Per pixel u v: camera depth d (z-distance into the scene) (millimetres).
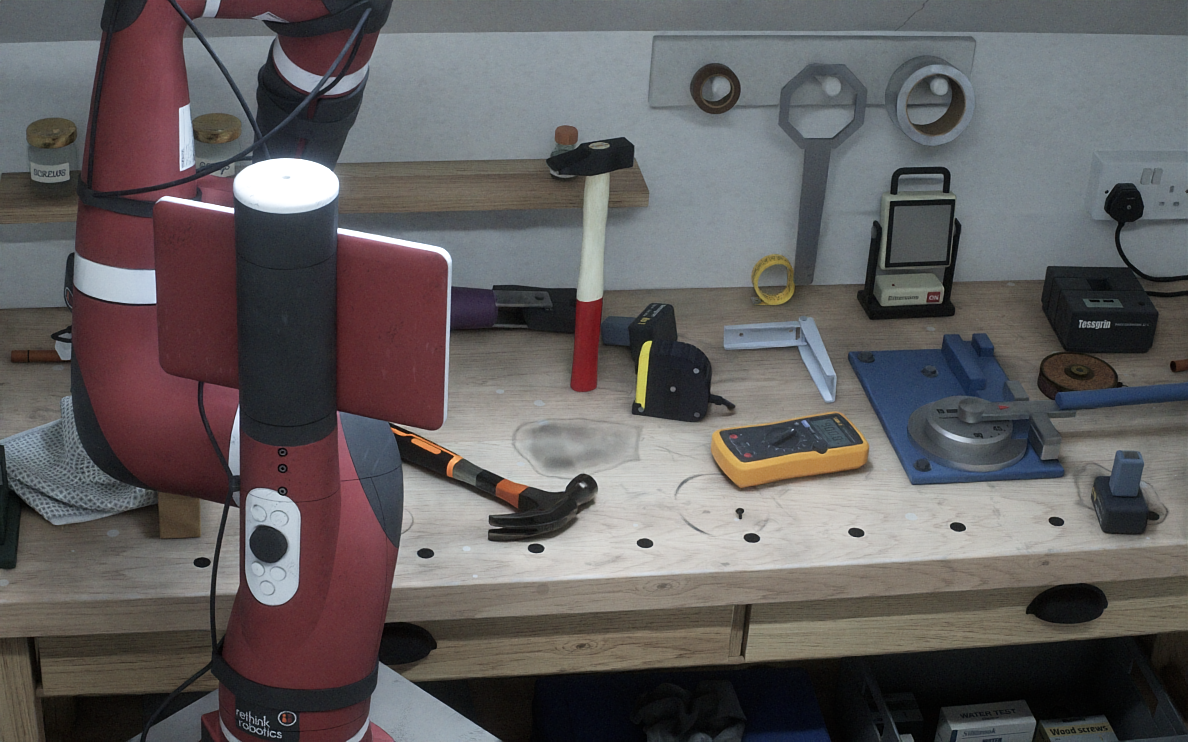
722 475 2483
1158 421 2644
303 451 1738
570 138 2651
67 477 2372
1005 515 2447
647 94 2711
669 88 2691
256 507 1763
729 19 2638
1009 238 2909
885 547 2379
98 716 2947
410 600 2278
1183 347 2810
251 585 1800
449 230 2763
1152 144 2870
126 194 1779
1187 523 2453
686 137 2751
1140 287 2813
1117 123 2845
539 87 2682
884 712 2811
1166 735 2855
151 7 1748
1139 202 2838
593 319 2572
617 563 2324
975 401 2537
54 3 2401
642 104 2717
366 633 1845
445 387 1736
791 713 2880
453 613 2296
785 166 2796
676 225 2814
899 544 2386
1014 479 2509
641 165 2761
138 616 2231
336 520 1799
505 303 2713
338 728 1866
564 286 2833
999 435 2514
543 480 2452
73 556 2268
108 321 1832
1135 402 2564
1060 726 2987
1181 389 2570
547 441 2522
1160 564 2430
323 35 1844
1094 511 2464
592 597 2316
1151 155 2861
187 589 2234
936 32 2732
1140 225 2933
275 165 1671
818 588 2361
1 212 2534
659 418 2580
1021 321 2841
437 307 1695
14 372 2577
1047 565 2401
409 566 2296
